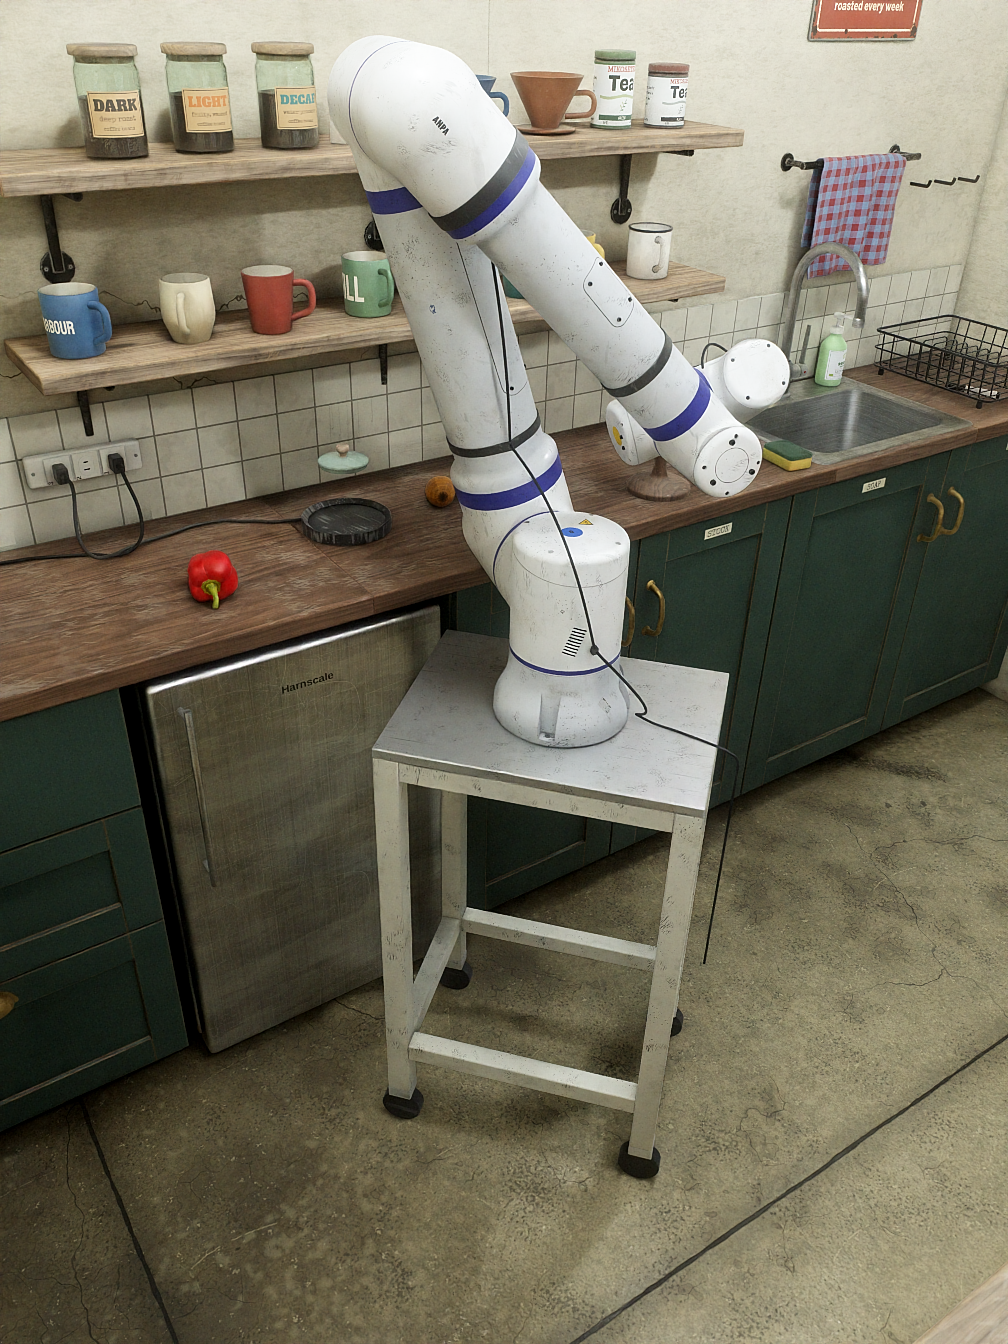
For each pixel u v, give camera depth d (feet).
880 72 7.952
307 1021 7.043
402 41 3.928
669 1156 6.299
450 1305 5.565
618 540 4.762
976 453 8.293
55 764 5.161
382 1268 5.715
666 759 4.995
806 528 7.547
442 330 4.575
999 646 9.956
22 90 5.097
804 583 7.876
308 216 6.113
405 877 5.464
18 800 5.140
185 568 5.893
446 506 6.659
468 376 4.691
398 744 5.042
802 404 8.547
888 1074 6.809
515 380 4.794
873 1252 5.851
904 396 8.654
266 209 5.967
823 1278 5.727
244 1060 6.781
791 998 7.299
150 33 5.278
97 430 5.983
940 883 8.270
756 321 8.375
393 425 7.011
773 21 7.234
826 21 7.450
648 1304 5.593
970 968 7.561
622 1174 6.197
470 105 3.719
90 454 5.940
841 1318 5.558
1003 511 8.954
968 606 9.355
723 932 7.790
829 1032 7.071
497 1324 5.492
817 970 7.512
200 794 5.497
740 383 5.086
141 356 5.341
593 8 6.486
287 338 5.661
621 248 7.395
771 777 8.803
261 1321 5.477
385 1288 5.629
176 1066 6.732
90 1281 5.622
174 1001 6.290
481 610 6.217
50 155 5.055
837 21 7.501
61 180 4.714
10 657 5.099
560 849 7.718
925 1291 5.683
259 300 5.592
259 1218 5.927
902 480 7.919
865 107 8.026
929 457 7.974
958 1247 5.886
